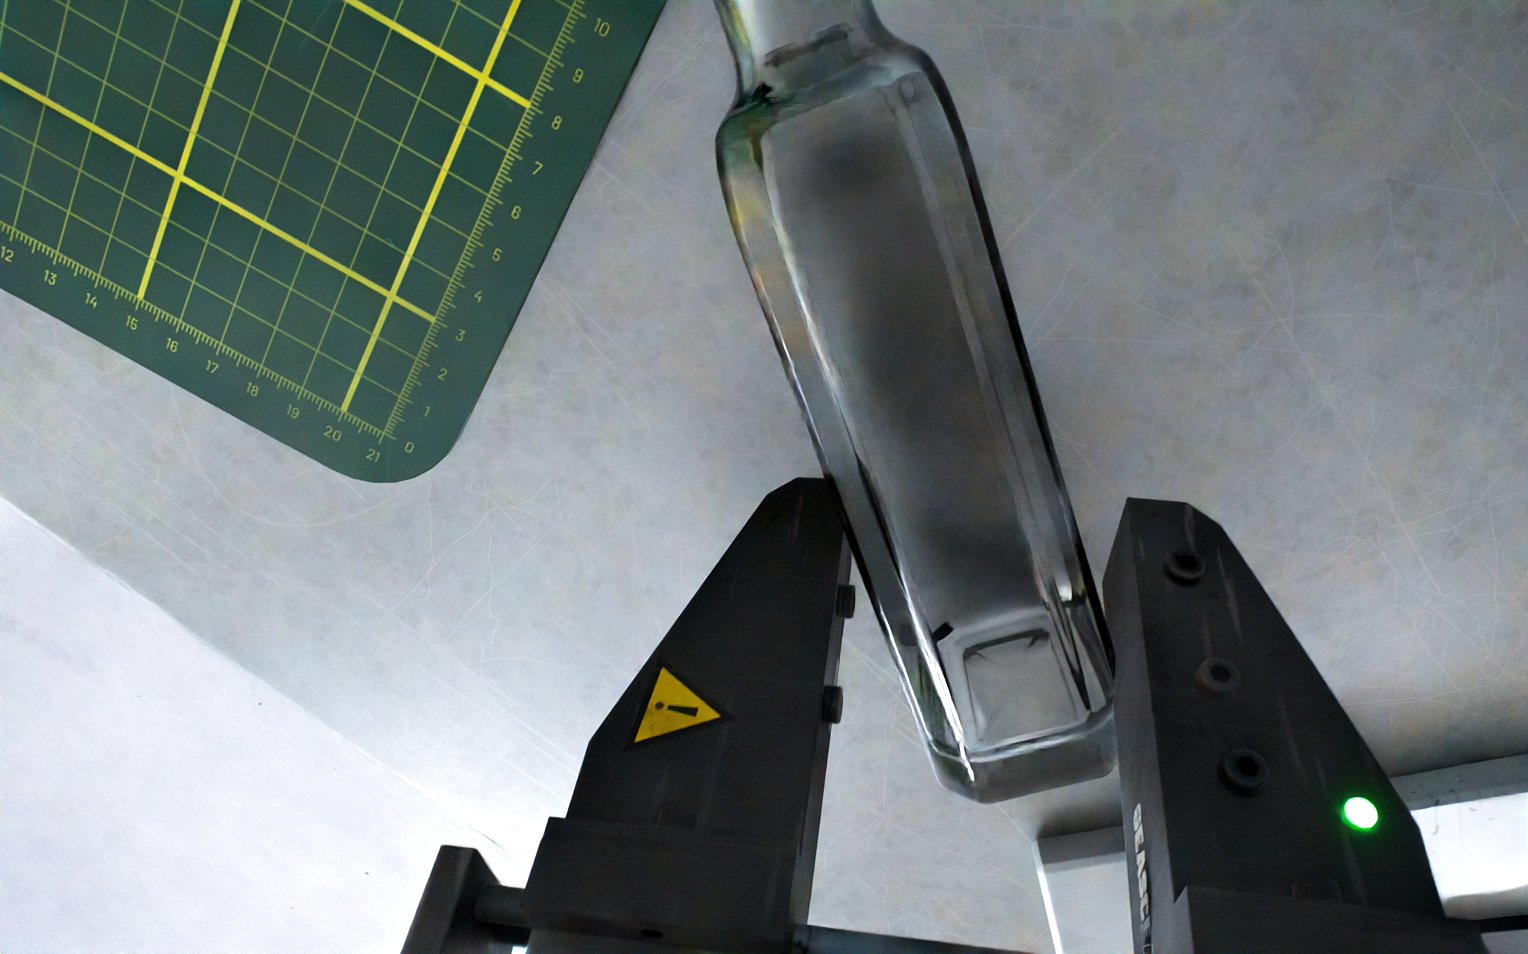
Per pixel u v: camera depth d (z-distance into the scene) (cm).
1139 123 19.3
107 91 20.3
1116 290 20.4
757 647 15.8
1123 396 21.2
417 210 20.7
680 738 14.8
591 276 21.2
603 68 19.4
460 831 139.2
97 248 21.5
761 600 16.5
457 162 20.3
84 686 135.6
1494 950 23.6
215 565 24.5
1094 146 19.5
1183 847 13.3
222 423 23.1
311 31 19.6
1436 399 20.7
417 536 23.7
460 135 20.1
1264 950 11.7
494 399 22.4
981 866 25.9
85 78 20.2
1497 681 22.9
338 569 24.2
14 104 20.6
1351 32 18.4
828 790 25.4
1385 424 21.0
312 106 20.1
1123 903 24.4
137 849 145.6
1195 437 21.4
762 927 12.3
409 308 21.5
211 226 21.2
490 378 22.2
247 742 136.7
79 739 139.0
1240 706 14.7
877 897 26.5
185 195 21.0
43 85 20.4
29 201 21.3
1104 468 21.8
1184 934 12.2
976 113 19.5
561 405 22.3
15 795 143.7
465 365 21.8
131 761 139.7
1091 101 19.2
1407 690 23.1
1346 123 19.0
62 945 153.8
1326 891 12.2
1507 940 23.5
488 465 22.9
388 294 21.4
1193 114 19.2
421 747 25.9
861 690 24.3
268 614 24.9
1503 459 21.0
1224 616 15.7
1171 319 20.6
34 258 21.7
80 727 138.3
